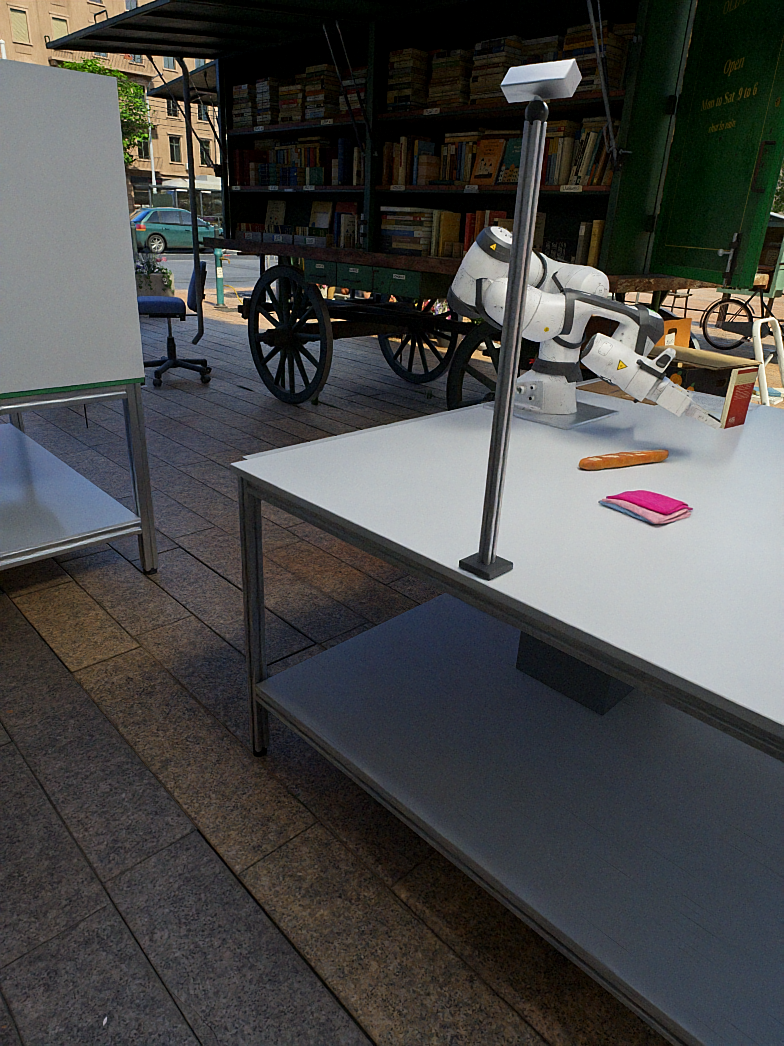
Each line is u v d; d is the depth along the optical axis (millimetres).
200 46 4030
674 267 2859
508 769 1412
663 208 2967
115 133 1991
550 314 1562
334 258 3930
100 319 2132
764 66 2256
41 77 1825
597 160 2912
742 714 773
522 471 1475
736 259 2407
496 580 1015
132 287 2167
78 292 2063
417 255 3752
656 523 1219
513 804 1327
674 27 2711
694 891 1166
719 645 880
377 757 1427
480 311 1602
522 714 1574
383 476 1406
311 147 4390
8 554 2189
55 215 1955
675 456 1626
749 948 1076
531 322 1567
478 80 3215
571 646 936
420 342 5669
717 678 814
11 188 1861
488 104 3172
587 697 1598
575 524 1222
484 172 3369
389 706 1579
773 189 2230
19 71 1788
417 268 3495
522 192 838
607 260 2909
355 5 3188
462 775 1391
